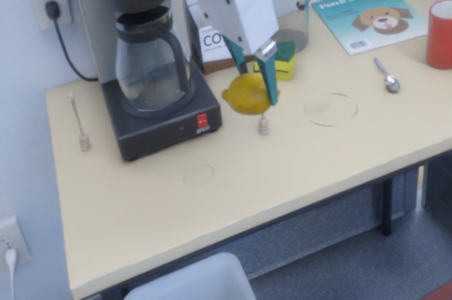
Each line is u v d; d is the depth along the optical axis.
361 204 1.881
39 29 1.257
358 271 1.798
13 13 1.225
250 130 1.085
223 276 1.470
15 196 1.417
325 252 1.873
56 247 1.527
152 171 1.029
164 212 0.940
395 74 1.165
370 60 1.220
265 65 0.648
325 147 1.014
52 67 1.304
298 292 1.765
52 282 1.574
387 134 1.019
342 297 1.731
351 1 1.442
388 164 0.968
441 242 1.847
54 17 1.165
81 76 1.238
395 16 1.346
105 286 0.864
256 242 1.786
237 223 0.905
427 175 1.871
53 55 1.293
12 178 1.393
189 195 0.964
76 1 1.258
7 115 1.318
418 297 1.701
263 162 1.005
